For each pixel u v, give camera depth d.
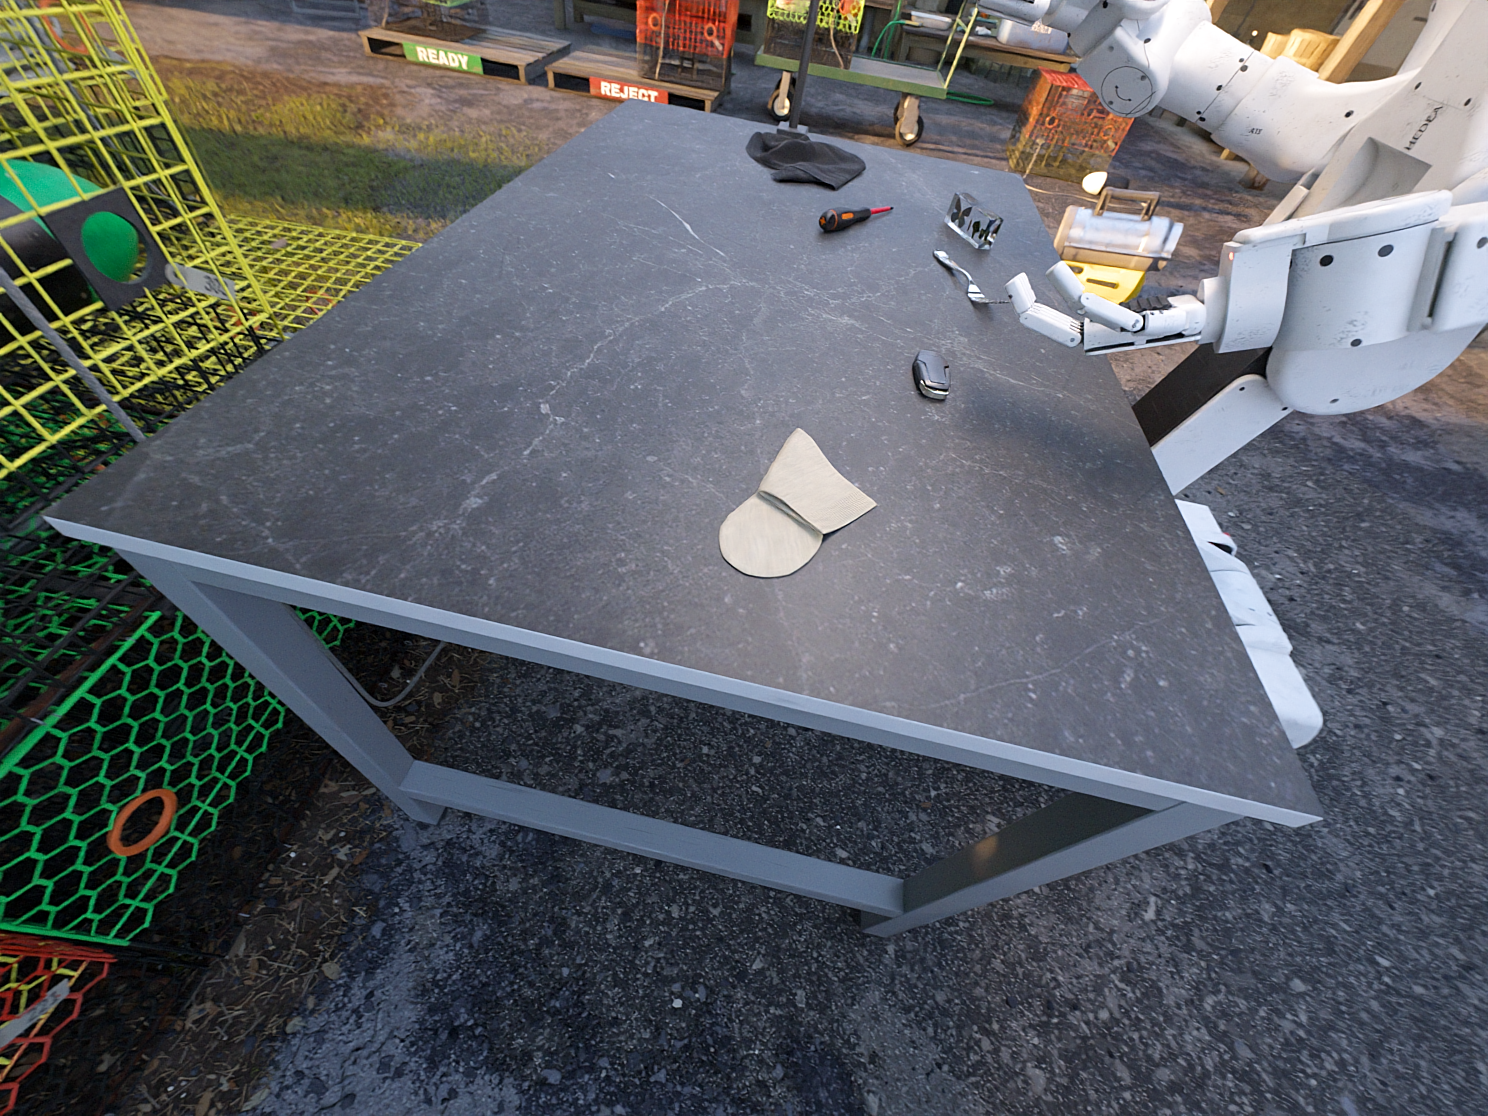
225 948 0.845
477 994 0.848
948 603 0.418
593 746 1.104
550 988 0.862
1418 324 0.411
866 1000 0.898
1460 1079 0.924
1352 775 1.260
